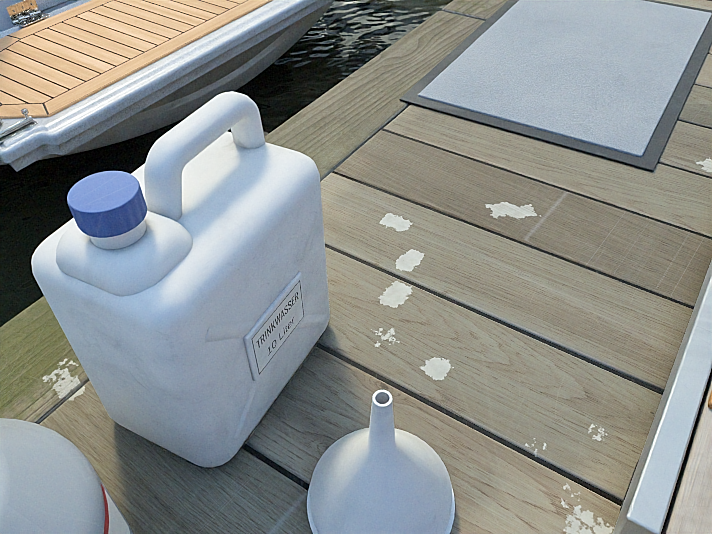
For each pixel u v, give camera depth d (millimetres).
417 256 832
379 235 865
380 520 520
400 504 520
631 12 1383
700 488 527
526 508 581
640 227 868
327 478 555
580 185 941
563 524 570
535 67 1202
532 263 819
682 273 801
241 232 509
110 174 468
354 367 703
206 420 547
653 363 698
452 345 722
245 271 515
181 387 508
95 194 450
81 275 469
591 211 895
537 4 1426
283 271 578
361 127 1070
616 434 635
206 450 578
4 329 752
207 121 522
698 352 626
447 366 700
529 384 681
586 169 971
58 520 400
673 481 528
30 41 1566
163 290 459
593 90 1132
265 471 612
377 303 772
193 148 507
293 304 611
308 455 624
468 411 658
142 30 1614
